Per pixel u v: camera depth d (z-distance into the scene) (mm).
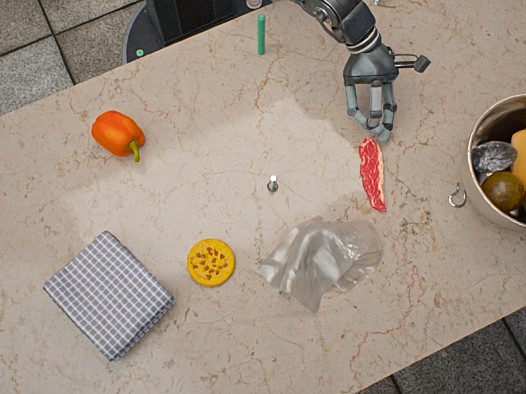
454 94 1138
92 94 1140
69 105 1134
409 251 1052
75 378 993
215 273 1028
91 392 987
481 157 1029
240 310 1024
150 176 1093
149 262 1048
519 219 1056
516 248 1053
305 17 1186
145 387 988
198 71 1153
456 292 1031
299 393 985
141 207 1076
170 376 993
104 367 998
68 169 1097
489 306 1024
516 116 1062
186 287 1035
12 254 1053
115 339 944
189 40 1173
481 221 1067
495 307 1024
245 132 1117
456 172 1093
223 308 1025
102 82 1147
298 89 1142
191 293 1032
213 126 1121
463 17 1185
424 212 1072
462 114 1126
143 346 1007
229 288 1034
